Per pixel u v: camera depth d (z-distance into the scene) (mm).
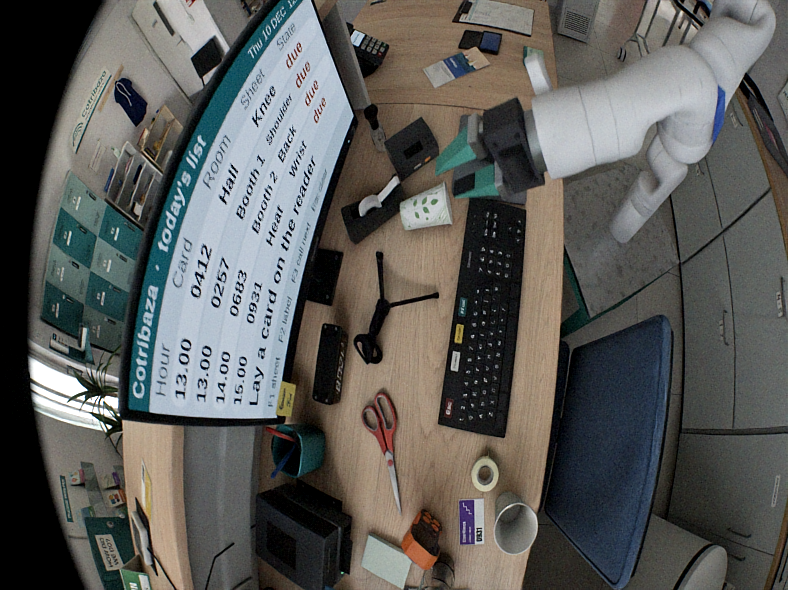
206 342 234
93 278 820
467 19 797
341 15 451
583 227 748
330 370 508
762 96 509
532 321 564
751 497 437
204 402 230
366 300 596
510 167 260
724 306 833
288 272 397
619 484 400
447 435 530
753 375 586
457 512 497
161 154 1814
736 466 585
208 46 1150
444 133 677
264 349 353
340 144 485
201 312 223
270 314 362
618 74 178
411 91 723
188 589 169
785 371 388
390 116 705
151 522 176
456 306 559
